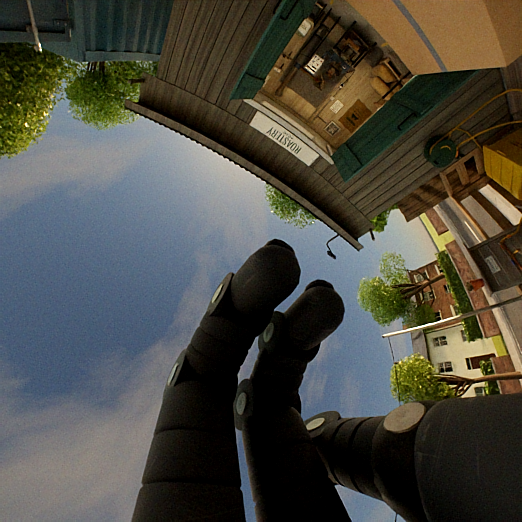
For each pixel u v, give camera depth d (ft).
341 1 3.844
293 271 0.168
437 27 0.975
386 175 5.950
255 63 2.977
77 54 2.941
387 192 6.537
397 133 3.430
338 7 4.362
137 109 4.551
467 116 3.028
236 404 0.193
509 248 2.947
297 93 10.433
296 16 2.236
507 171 2.674
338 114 11.067
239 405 0.184
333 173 6.590
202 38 3.172
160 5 3.809
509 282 2.742
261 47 2.546
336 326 0.178
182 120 5.610
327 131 12.305
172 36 3.053
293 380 0.182
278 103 11.376
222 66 3.923
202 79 4.304
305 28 6.064
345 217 8.229
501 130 2.731
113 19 2.961
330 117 11.442
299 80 9.569
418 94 2.816
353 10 3.984
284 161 6.618
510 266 2.827
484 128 2.997
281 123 5.384
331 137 12.820
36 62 5.195
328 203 7.825
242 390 0.200
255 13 2.544
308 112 11.533
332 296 0.181
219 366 0.166
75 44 2.647
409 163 5.206
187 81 4.375
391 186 6.253
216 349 0.170
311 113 11.547
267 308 0.182
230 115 5.355
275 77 9.678
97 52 3.494
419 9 0.927
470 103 2.708
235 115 5.362
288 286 0.167
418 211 7.289
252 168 6.316
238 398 0.194
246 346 0.187
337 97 9.990
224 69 4.005
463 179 4.757
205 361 0.164
